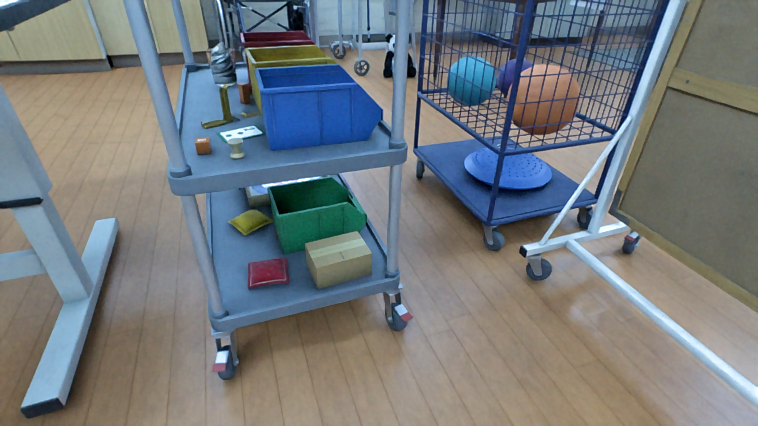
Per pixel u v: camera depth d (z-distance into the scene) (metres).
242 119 0.957
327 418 0.872
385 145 0.859
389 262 0.989
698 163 0.938
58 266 0.989
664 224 1.041
